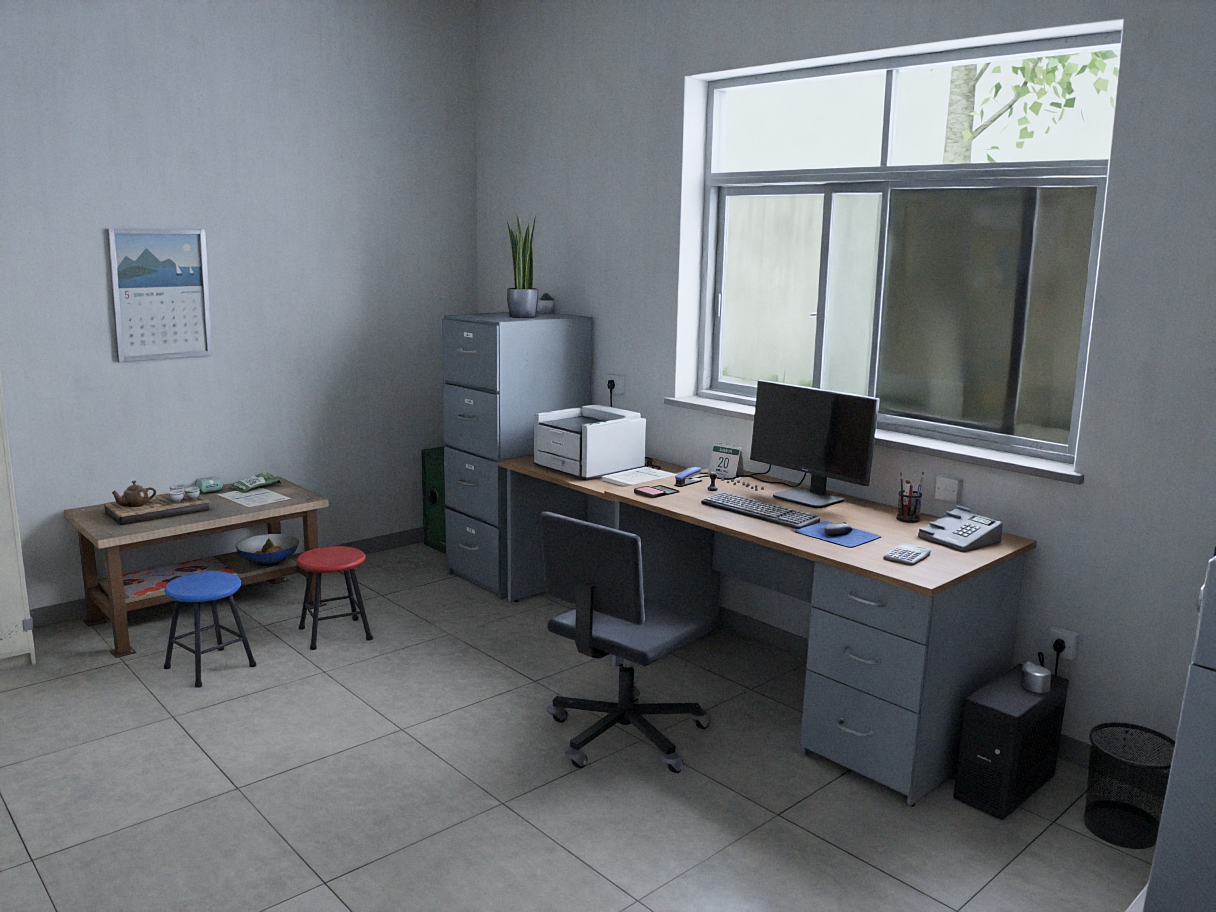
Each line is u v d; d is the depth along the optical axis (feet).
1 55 12.111
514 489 14.649
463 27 16.644
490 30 16.520
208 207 14.280
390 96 15.955
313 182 15.323
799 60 12.011
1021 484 10.604
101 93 13.007
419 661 12.906
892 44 11.026
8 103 12.270
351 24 15.267
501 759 10.515
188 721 11.136
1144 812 8.864
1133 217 9.357
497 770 10.293
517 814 9.509
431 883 8.433
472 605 14.911
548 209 16.003
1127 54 9.175
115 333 13.694
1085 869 8.693
